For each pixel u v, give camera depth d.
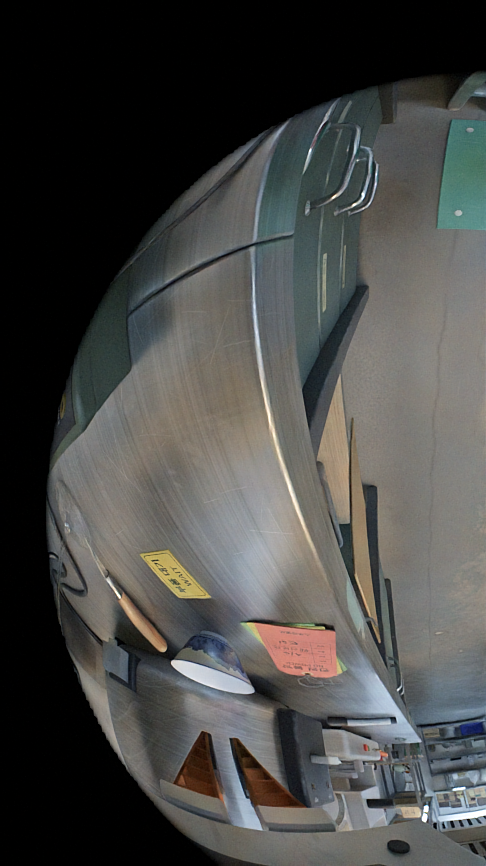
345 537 1.129
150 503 0.092
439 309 0.818
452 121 0.319
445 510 1.452
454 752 6.827
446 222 0.606
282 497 0.116
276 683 0.302
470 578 1.922
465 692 4.430
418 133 0.347
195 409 0.076
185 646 0.157
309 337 0.319
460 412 1.104
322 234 0.264
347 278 0.500
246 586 0.153
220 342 0.064
